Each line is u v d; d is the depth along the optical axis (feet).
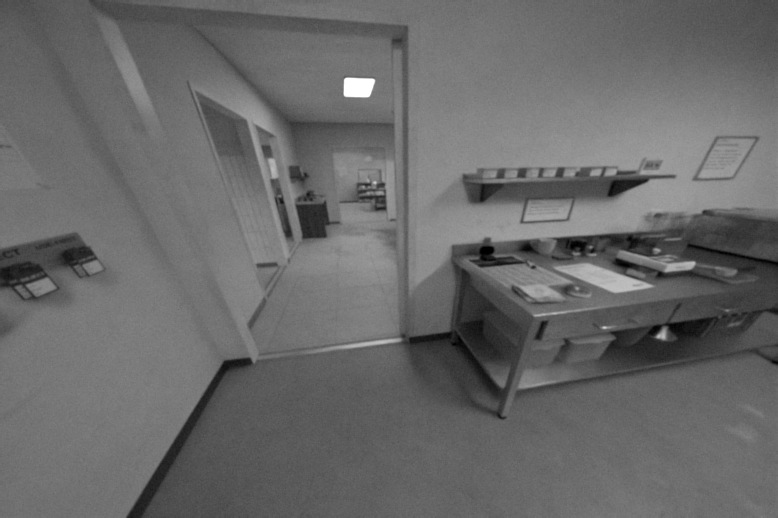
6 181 2.140
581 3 3.285
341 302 7.712
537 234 4.968
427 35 3.162
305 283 9.091
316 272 10.084
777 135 4.846
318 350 5.627
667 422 3.912
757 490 3.074
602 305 2.951
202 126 5.409
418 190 4.107
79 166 2.756
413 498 3.055
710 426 3.841
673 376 4.771
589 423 3.918
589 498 3.027
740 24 3.757
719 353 4.512
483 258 4.461
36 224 2.310
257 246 10.334
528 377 4.054
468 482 3.202
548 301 3.004
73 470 2.352
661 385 4.578
